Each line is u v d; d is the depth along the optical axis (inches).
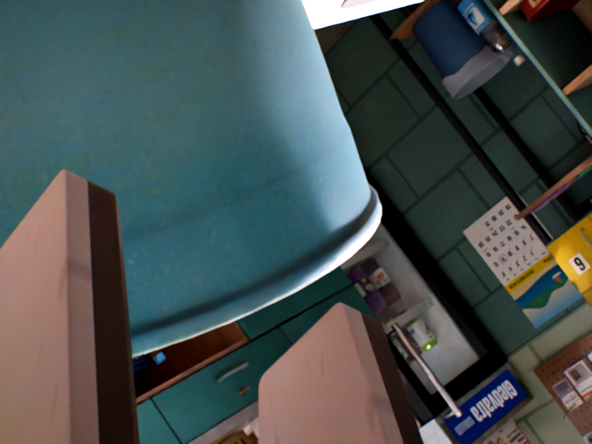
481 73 145.20
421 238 160.10
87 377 4.61
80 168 12.62
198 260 13.05
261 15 13.78
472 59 137.23
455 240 156.84
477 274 156.28
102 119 12.60
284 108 13.84
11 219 12.72
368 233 14.86
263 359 125.99
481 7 134.15
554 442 156.29
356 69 158.77
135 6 12.72
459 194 154.41
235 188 13.26
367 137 160.83
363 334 6.39
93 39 12.54
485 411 146.75
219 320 13.12
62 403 4.49
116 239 5.53
